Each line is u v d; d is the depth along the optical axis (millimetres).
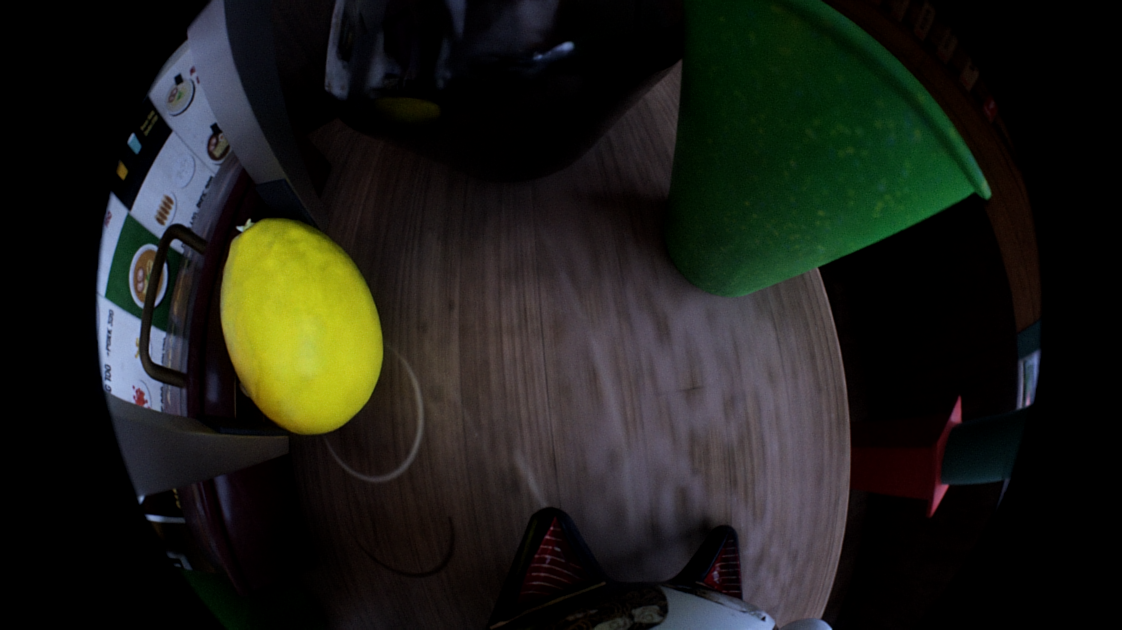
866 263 892
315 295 60
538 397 101
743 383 99
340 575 71
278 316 50
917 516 327
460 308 112
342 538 80
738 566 64
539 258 117
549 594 53
